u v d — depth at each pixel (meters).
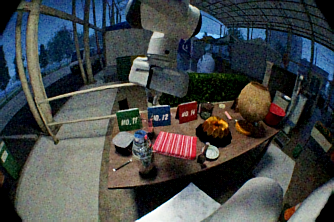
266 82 1.517
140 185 0.438
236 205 0.104
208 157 0.546
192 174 0.497
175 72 0.302
